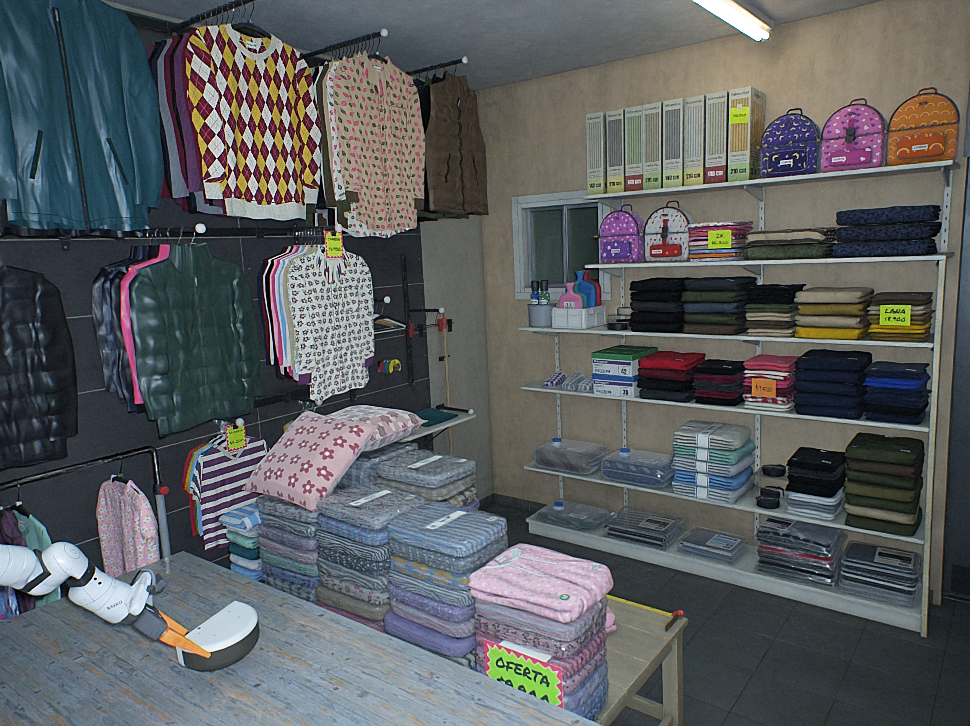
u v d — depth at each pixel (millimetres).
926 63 3135
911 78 3174
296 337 2912
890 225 3034
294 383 3553
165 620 1522
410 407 4241
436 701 1551
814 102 3410
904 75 3187
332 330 3065
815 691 2830
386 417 2890
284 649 1783
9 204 2092
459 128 3641
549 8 3027
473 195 3761
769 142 3319
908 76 3179
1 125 2060
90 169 2256
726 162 3421
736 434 3621
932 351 3281
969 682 2865
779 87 3491
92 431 2804
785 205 3554
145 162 2390
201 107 2506
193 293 2533
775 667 2989
